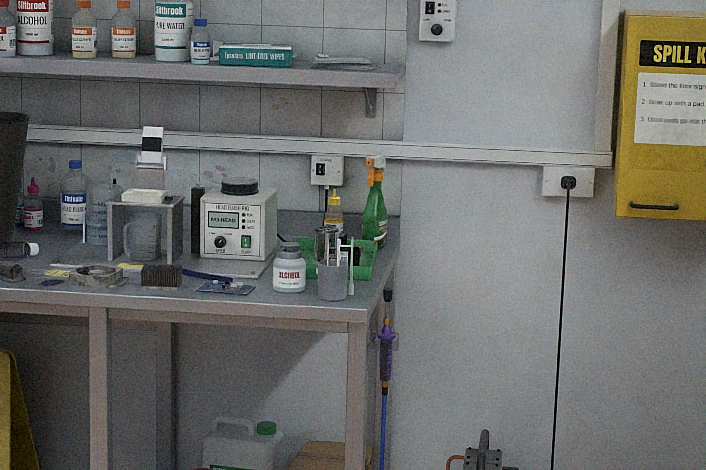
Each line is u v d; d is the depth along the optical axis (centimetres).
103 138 387.6
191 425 404.1
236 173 387.7
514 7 371.4
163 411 398.9
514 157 375.5
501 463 368.2
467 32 374.0
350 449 333.4
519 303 386.3
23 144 367.0
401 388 394.8
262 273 350.1
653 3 367.1
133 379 403.5
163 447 401.0
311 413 399.2
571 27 370.7
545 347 387.8
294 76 358.3
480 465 354.6
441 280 387.6
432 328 390.5
